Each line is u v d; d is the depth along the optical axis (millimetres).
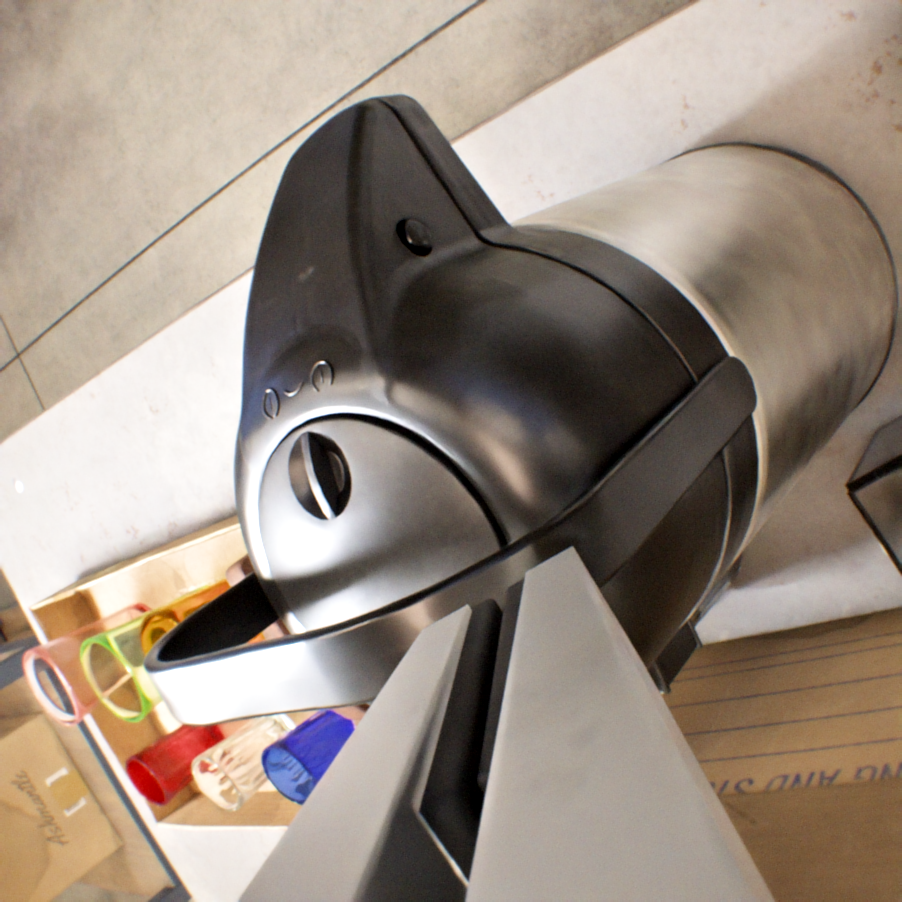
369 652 193
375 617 191
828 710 448
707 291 292
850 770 392
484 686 56
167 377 786
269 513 270
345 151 271
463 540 234
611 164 515
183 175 1742
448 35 1351
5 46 1905
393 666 193
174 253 1829
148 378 801
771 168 413
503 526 230
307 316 258
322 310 254
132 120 1766
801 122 452
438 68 1380
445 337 234
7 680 1399
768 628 565
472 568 189
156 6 1631
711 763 454
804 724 447
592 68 500
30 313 2180
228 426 765
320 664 200
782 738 444
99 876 1679
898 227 444
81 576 987
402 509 238
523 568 190
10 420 2403
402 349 236
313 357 250
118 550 925
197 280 1819
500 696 50
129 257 1907
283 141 1591
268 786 927
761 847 357
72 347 2128
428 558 239
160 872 1507
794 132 456
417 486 235
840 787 383
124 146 1803
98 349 2074
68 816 1488
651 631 245
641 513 212
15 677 1410
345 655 196
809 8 428
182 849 1106
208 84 1630
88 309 2045
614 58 492
